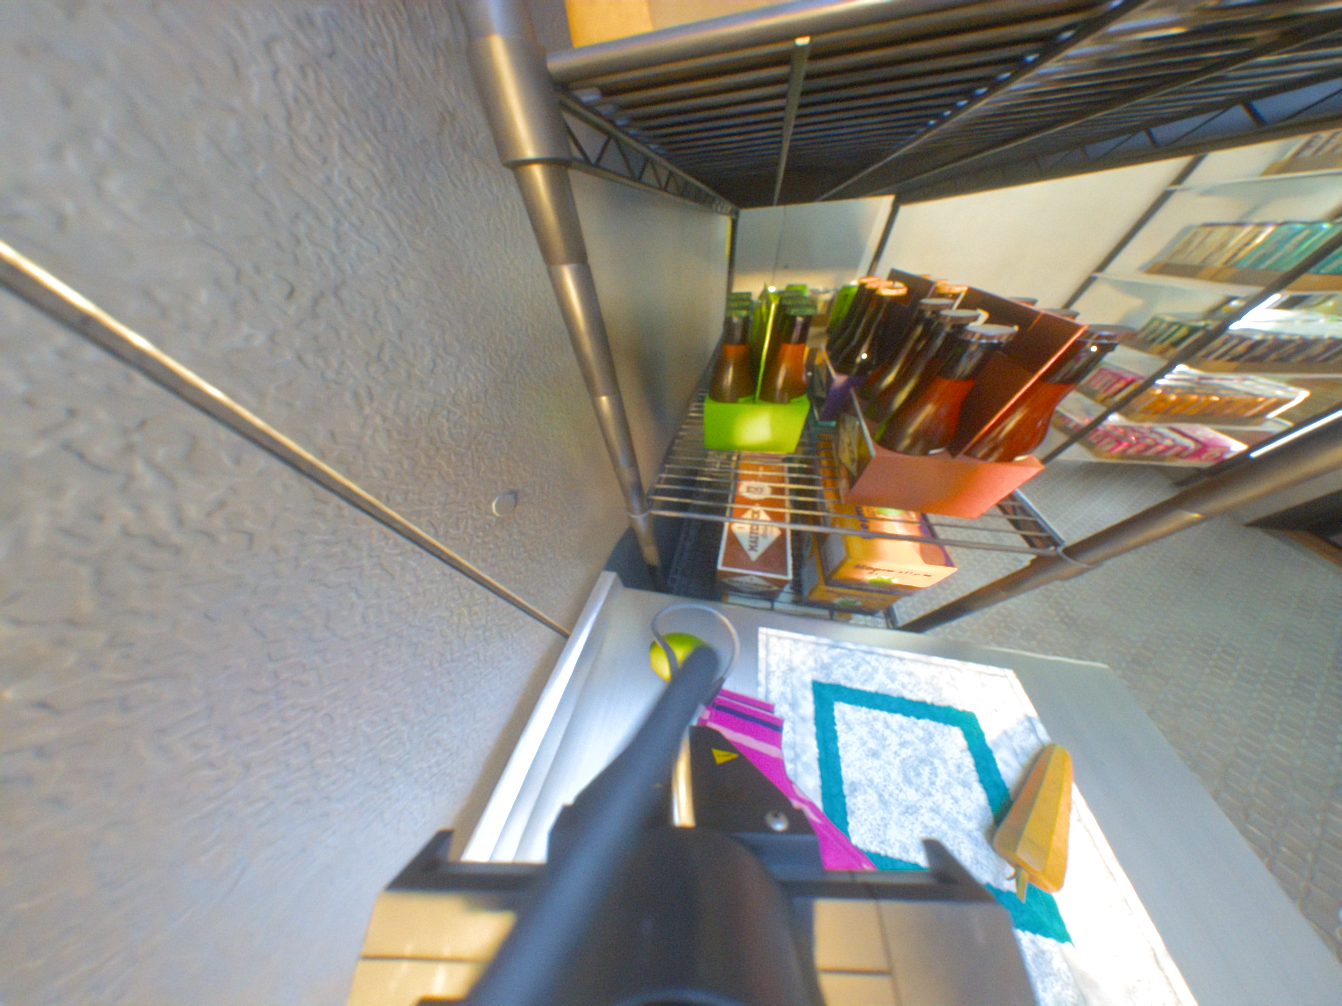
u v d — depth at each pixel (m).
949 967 0.070
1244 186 1.201
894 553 0.431
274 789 0.125
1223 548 1.263
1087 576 1.203
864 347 0.440
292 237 0.108
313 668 0.131
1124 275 1.362
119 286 0.080
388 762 0.170
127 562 0.087
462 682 0.213
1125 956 0.199
